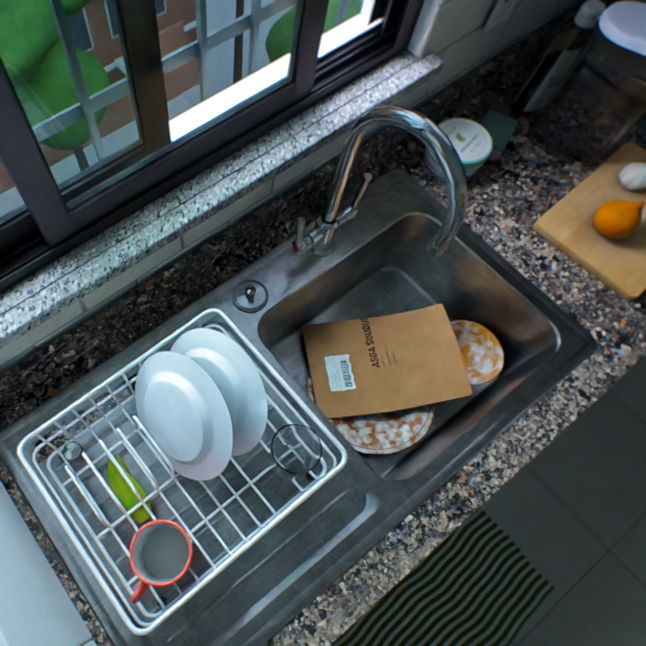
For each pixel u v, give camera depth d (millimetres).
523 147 1041
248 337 884
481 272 954
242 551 643
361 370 1013
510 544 1601
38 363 804
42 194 623
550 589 1555
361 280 1110
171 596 737
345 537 762
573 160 1028
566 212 959
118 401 800
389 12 823
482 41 971
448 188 612
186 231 763
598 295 913
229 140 774
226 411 655
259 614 724
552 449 1723
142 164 706
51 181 616
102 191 694
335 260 941
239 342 886
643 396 1791
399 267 1124
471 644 1504
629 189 973
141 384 757
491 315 992
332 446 815
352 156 727
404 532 766
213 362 693
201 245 895
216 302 910
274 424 833
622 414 1767
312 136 805
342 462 683
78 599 735
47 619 598
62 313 786
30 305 696
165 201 760
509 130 1016
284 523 776
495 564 1585
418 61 865
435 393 969
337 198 812
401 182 1007
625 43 811
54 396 846
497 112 1034
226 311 903
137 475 801
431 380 975
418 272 1091
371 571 747
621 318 896
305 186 920
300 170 911
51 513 777
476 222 973
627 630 1522
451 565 1586
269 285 922
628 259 920
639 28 808
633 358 868
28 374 811
